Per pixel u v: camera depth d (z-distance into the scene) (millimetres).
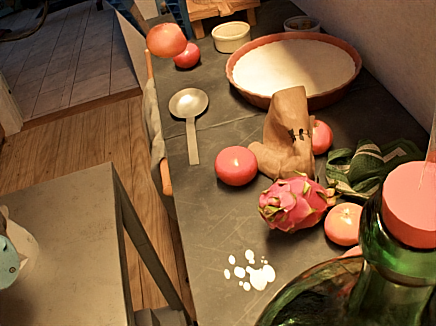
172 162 710
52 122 2524
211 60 968
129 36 2291
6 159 2313
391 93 757
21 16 4879
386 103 730
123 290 569
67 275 602
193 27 1071
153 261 985
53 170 2136
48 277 604
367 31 777
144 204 1824
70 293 575
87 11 4222
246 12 1056
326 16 966
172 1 496
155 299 1442
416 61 629
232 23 1009
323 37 874
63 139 2347
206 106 797
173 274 1515
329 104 743
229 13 990
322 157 653
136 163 2053
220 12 983
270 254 533
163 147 875
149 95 1087
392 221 139
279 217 493
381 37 727
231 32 1025
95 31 3645
